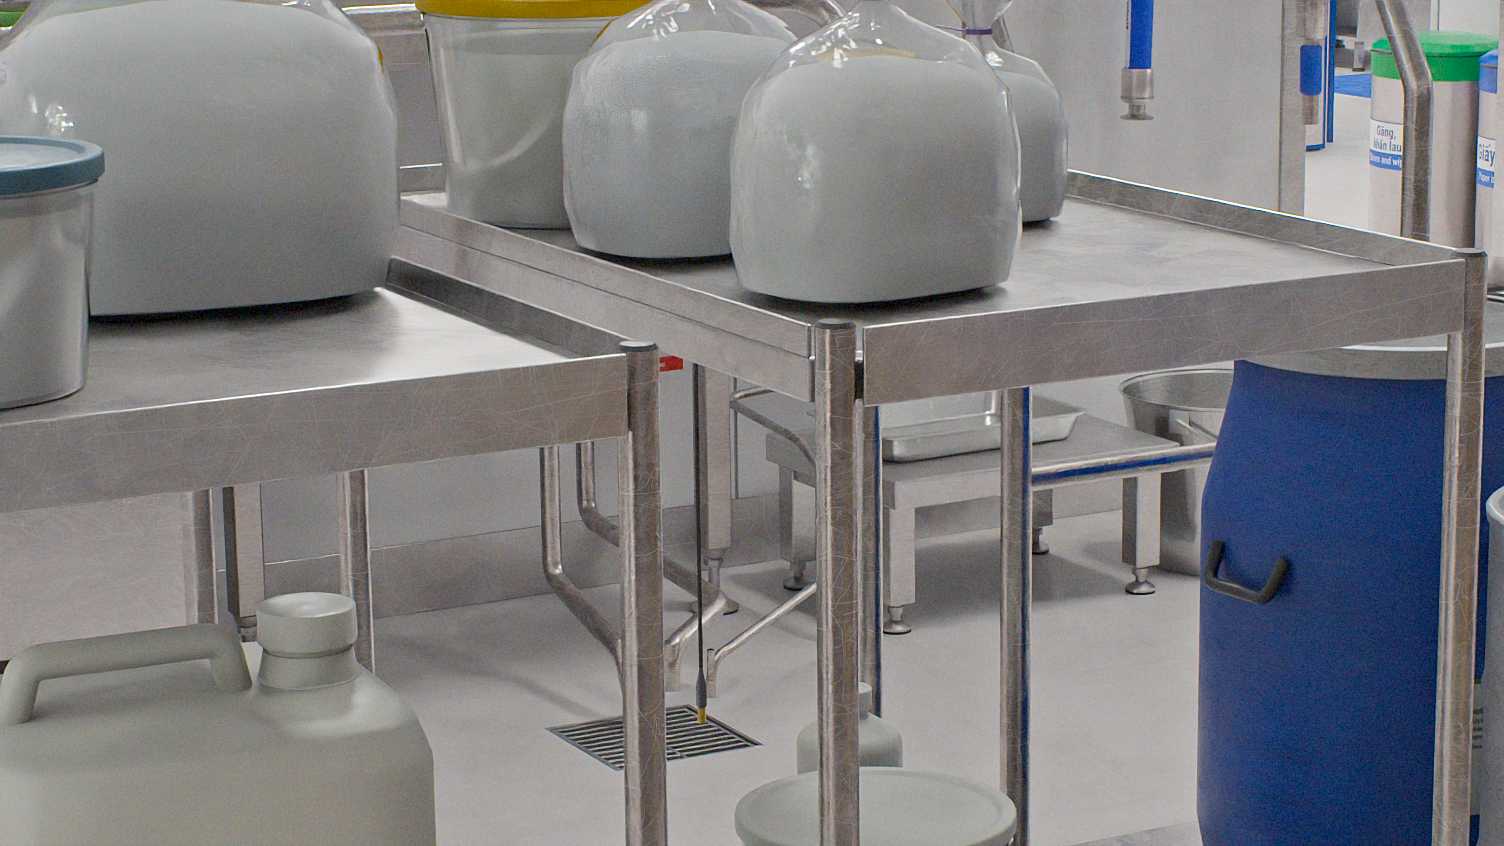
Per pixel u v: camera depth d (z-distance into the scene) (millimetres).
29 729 2157
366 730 2164
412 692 4368
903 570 4590
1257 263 2322
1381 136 7263
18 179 1858
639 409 1937
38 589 3981
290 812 2138
